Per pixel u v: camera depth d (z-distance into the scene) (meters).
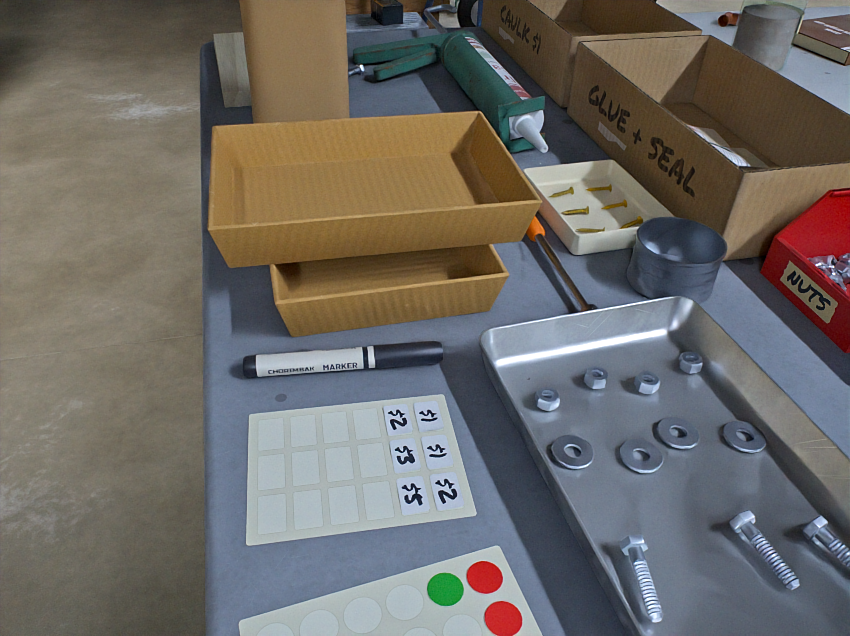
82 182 2.194
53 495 1.290
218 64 0.895
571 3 1.116
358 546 0.384
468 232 0.533
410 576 0.371
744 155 0.756
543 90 0.910
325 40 0.625
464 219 0.522
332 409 0.462
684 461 0.435
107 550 1.206
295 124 0.620
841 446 0.451
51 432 1.406
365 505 0.405
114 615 1.117
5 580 1.158
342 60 0.641
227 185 0.580
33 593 1.142
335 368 0.483
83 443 1.387
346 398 0.471
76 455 1.363
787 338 0.534
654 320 0.524
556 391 0.464
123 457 1.363
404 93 0.888
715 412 0.468
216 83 0.896
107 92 2.753
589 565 0.379
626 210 0.670
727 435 0.447
